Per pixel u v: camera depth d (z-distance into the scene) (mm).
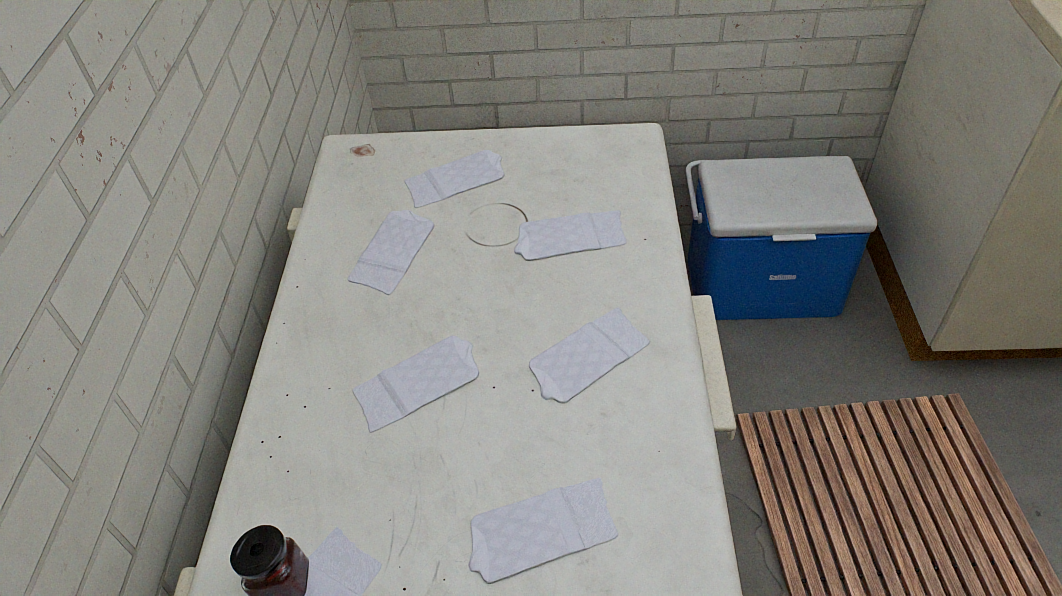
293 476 938
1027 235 1628
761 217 1930
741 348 2099
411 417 984
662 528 871
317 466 945
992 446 1869
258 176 1311
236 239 1216
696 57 2008
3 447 701
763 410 1968
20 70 738
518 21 1941
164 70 1008
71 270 806
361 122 2005
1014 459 1844
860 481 1827
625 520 879
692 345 1038
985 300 1773
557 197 1244
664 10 1916
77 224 818
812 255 1980
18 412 722
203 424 1088
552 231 1184
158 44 994
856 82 2056
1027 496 1782
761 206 1956
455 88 2080
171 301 1009
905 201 2027
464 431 967
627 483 909
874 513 1774
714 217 1941
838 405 1942
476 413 983
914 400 1952
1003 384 1982
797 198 1969
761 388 2011
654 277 1120
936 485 1804
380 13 1929
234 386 1193
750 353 2087
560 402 985
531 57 2012
